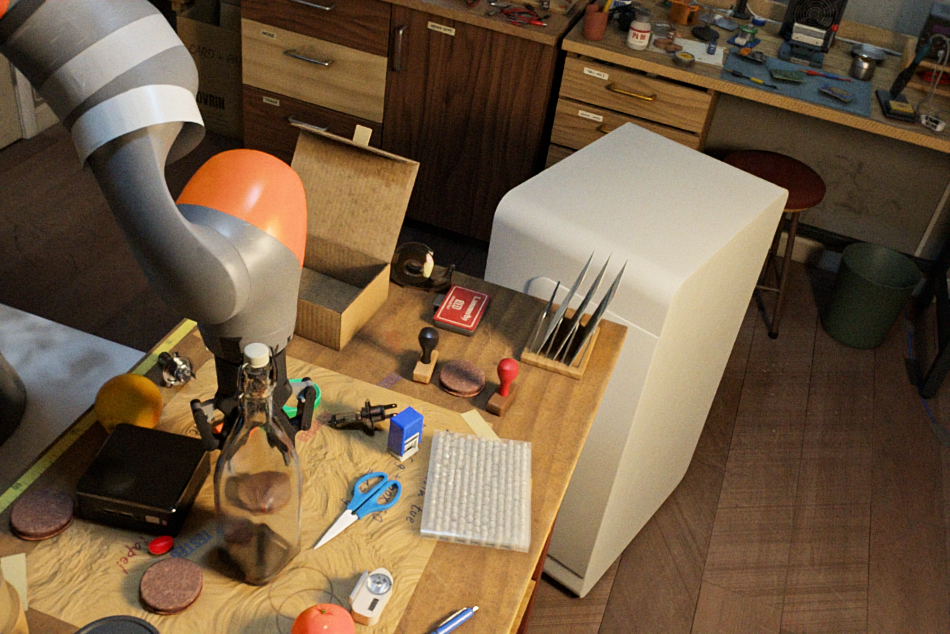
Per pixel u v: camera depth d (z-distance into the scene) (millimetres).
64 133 3423
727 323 2033
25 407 1332
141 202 856
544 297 1762
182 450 1114
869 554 2347
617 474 1849
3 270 2769
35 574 1017
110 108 848
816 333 3062
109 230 2993
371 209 1437
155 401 1163
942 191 3103
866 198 3201
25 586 1004
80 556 1042
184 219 859
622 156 1932
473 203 3020
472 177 2969
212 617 1005
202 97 3490
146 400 1152
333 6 2799
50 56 839
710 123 3095
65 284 2756
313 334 1368
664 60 2586
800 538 2358
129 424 1135
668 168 1918
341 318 1331
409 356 1380
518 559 1118
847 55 2815
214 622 1000
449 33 2735
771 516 2403
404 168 1418
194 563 1038
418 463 1217
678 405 2009
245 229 885
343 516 1128
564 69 2676
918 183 3115
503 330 1457
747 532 2350
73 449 1160
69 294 2723
